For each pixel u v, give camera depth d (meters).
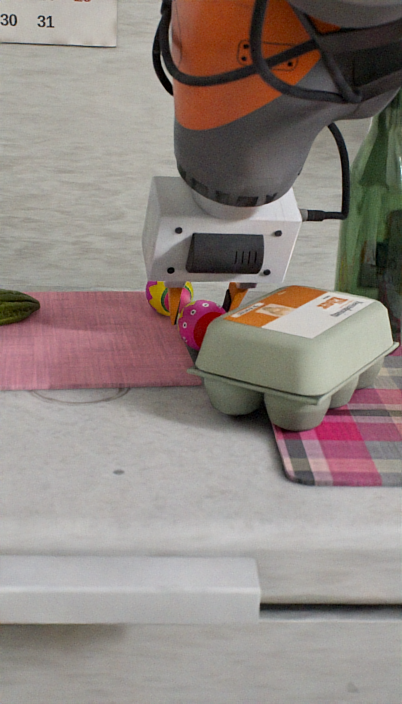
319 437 0.716
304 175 1.153
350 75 0.666
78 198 1.148
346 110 0.695
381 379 0.831
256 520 0.609
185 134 0.724
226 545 0.601
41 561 0.590
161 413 0.756
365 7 0.518
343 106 0.688
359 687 0.644
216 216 0.784
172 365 0.842
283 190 0.755
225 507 0.622
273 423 0.736
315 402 0.690
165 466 0.672
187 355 0.867
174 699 0.639
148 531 0.598
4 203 1.146
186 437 0.717
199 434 0.723
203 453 0.694
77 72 1.102
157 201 0.787
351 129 1.139
